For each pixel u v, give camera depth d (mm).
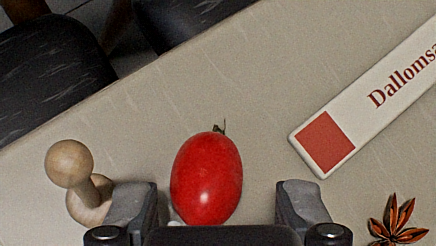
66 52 558
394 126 276
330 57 279
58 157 145
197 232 87
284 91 273
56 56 555
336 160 262
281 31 279
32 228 246
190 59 271
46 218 248
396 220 258
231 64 272
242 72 272
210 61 271
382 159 272
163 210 255
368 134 266
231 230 87
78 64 557
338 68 278
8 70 546
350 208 265
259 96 271
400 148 274
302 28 280
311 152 261
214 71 271
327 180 266
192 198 225
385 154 272
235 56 273
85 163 147
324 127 264
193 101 267
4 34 561
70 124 258
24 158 252
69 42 563
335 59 279
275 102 271
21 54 551
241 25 277
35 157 253
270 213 260
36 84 546
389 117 269
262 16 279
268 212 260
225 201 227
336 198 265
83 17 1041
